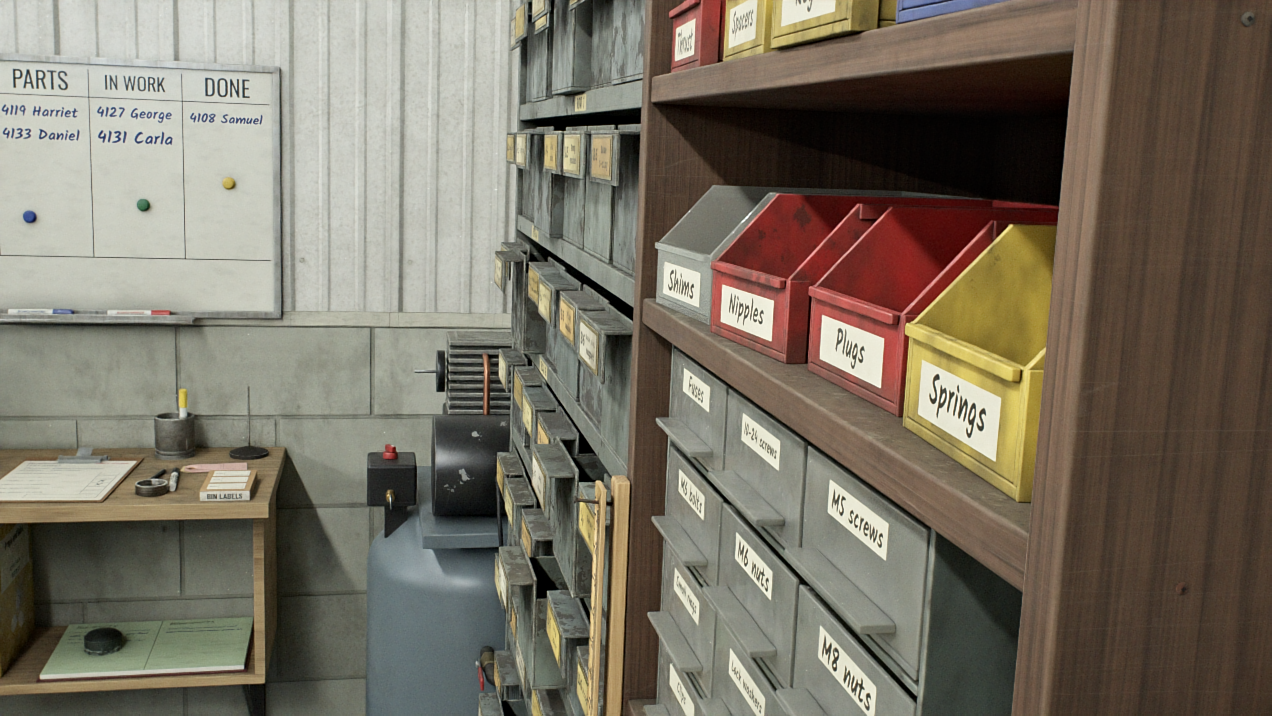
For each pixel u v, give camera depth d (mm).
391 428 2787
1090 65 338
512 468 1793
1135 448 352
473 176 2734
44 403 2635
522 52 1805
